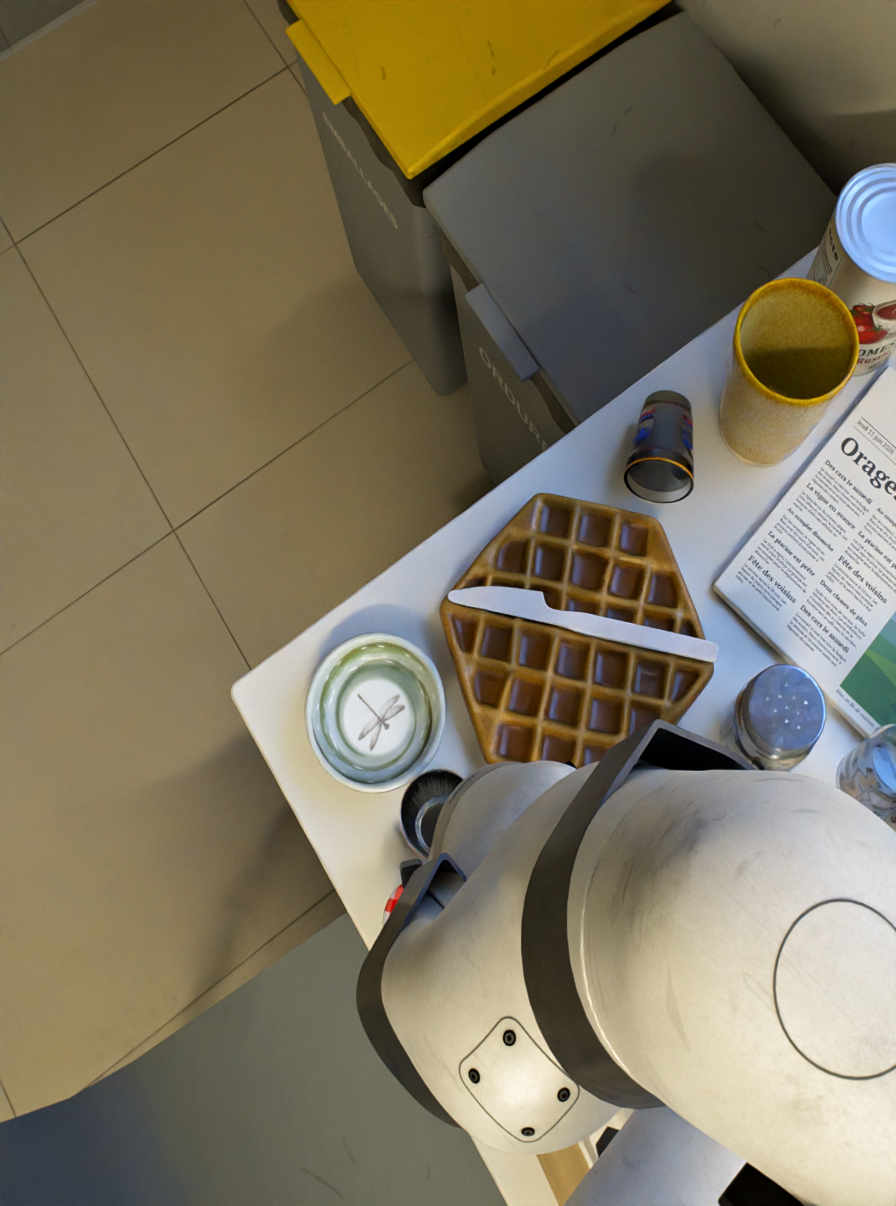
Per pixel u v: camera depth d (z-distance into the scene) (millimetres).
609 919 282
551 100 1156
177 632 1588
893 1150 239
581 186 1128
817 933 245
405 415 1672
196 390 1690
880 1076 239
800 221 1118
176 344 1711
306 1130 988
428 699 780
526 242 1118
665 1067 261
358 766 771
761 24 1162
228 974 1462
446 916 387
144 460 1660
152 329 1719
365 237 1551
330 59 1197
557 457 842
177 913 1484
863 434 832
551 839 351
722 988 247
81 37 1869
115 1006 1454
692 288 1094
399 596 815
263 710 794
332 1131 986
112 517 1637
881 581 801
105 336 1717
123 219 1773
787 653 788
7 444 1672
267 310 1724
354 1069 998
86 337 1717
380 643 785
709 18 1233
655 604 795
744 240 1107
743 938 247
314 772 781
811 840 254
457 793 546
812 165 1202
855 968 243
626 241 1110
